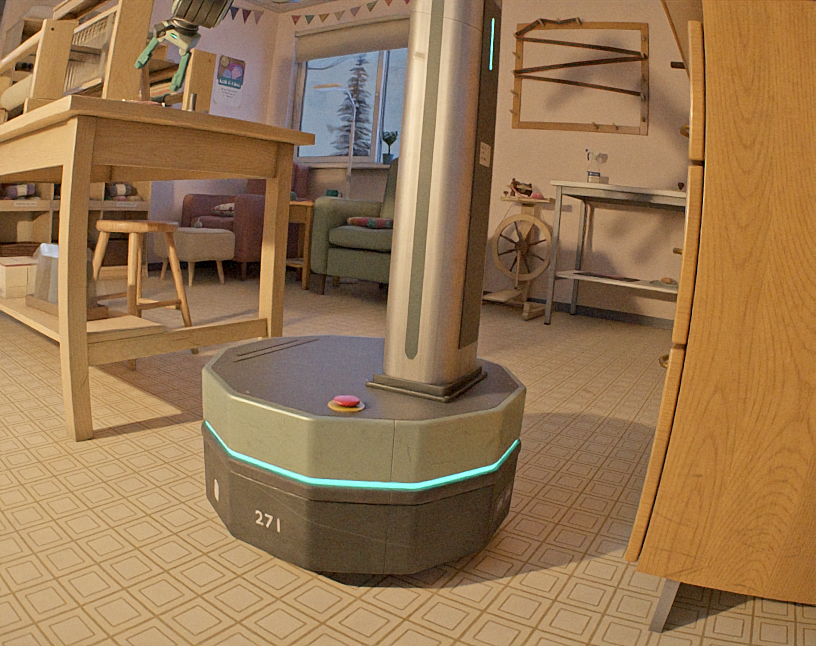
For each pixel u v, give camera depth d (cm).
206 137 130.5
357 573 79.2
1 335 184.0
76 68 163.7
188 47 106.2
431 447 72.4
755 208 55.2
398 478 71.8
